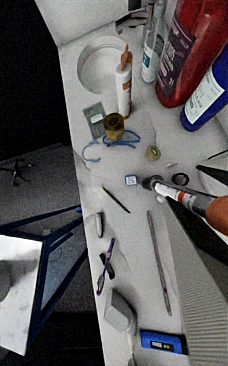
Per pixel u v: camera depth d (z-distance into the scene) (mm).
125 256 305
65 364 760
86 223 343
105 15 472
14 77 617
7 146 1321
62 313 1160
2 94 686
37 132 1203
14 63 561
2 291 332
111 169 362
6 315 335
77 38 518
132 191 335
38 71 614
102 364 723
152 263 289
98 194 354
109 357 269
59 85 709
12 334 321
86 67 556
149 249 296
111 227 327
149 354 256
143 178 336
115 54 534
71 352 833
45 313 389
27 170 1615
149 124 366
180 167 321
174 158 329
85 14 458
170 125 351
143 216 315
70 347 845
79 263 663
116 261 307
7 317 333
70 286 1196
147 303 275
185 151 327
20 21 444
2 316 337
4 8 409
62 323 1032
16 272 355
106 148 380
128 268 298
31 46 517
